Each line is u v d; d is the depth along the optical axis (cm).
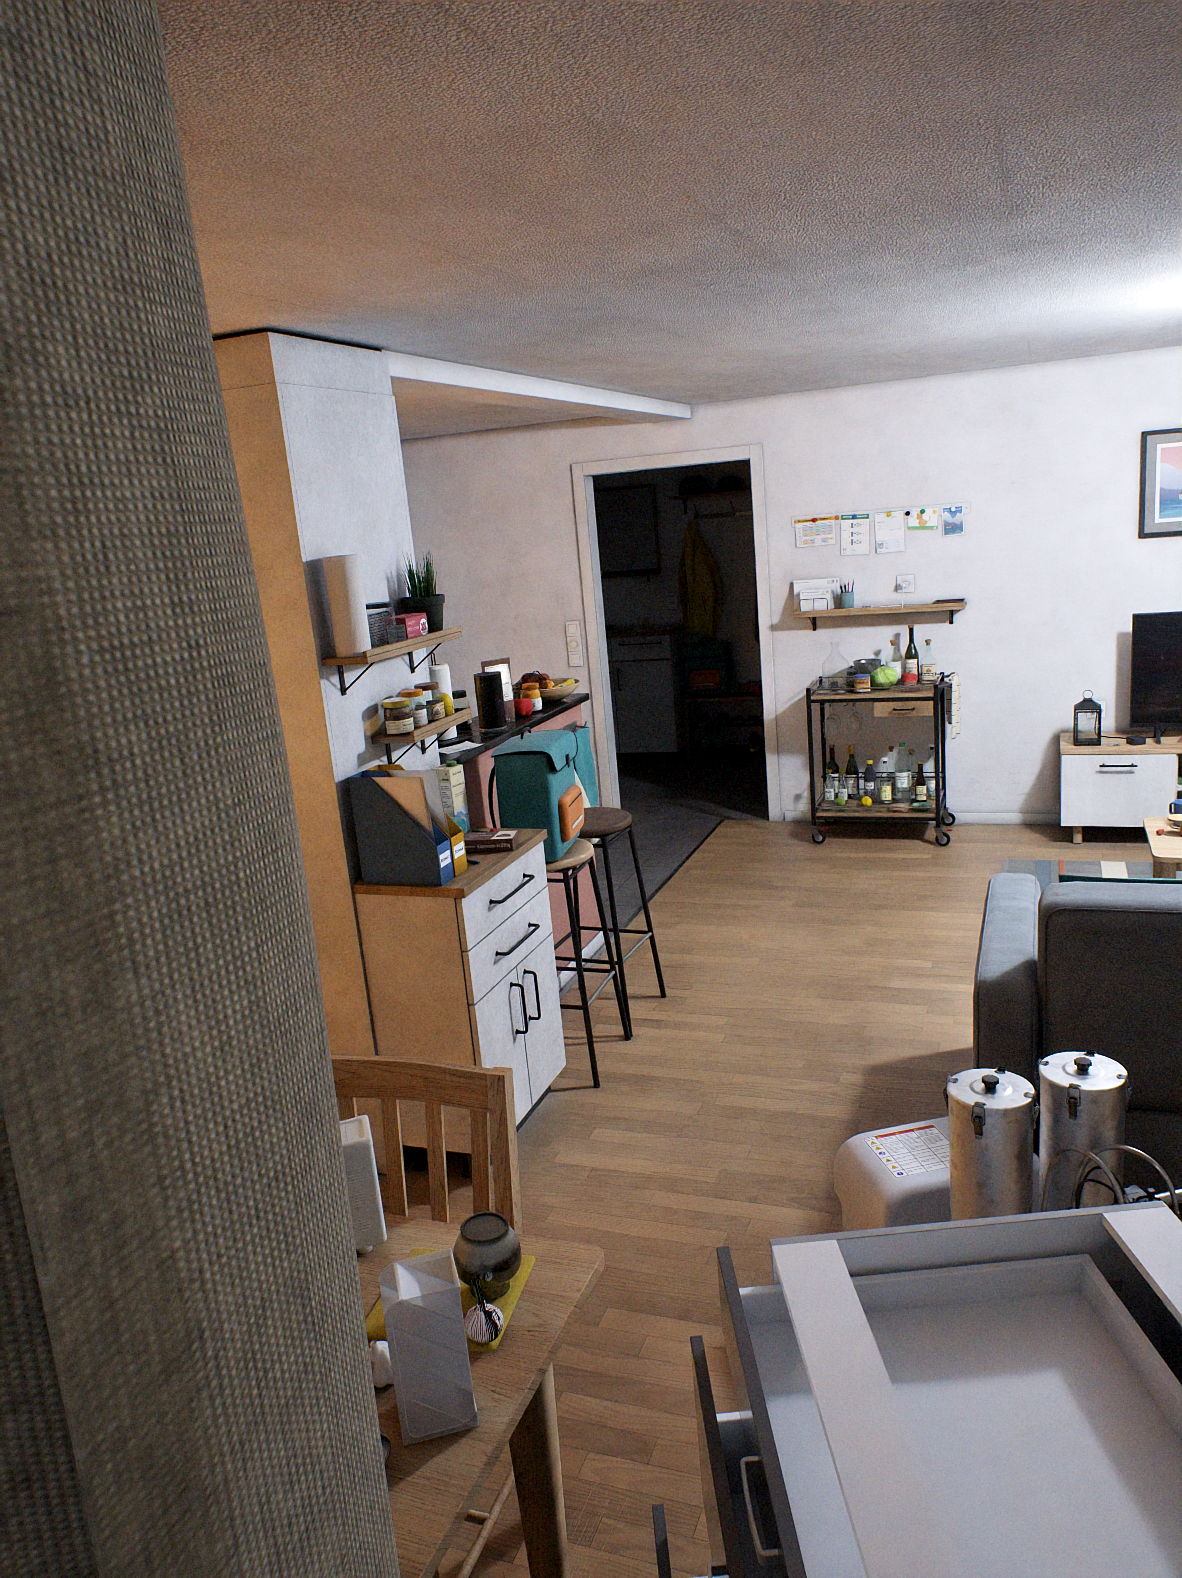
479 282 254.3
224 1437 16.3
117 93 14.9
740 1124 351.5
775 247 245.9
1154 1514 127.2
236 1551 16.5
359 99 140.1
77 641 13.9
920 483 598.9
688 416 625.3
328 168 165.5
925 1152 263.2
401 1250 182.2
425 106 144.4
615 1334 267.0
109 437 14.5
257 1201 17.0
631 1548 211.8
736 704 863.1
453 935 312.3
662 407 582.9
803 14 126.9
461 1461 140.3
